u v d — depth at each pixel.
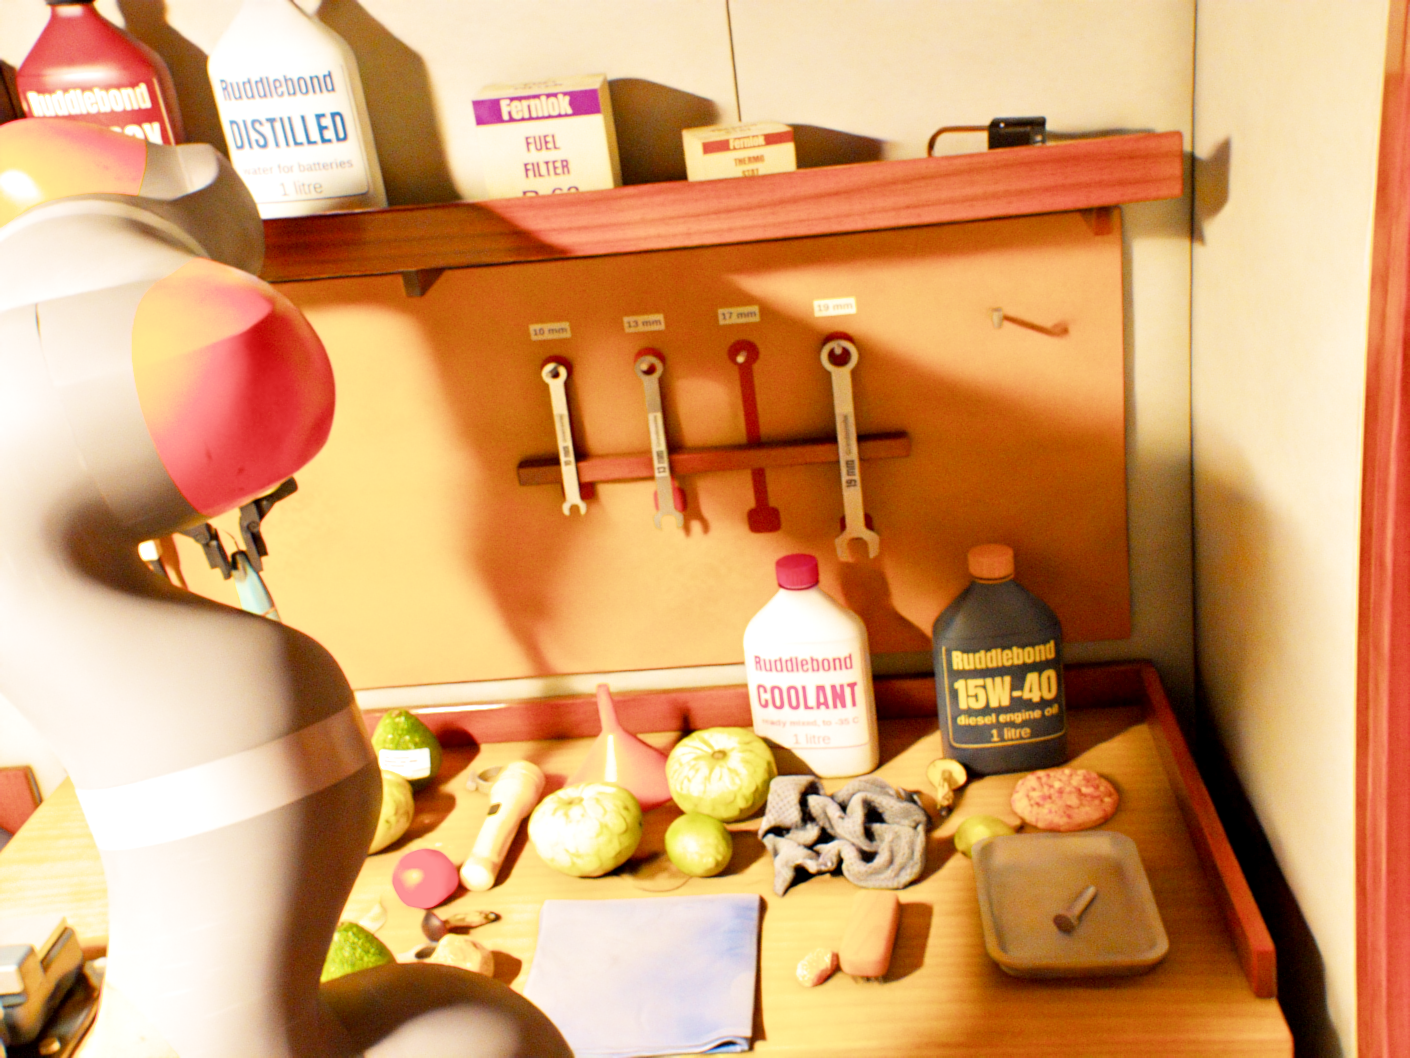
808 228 1.401
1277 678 1.395
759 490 1.690
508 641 1.779
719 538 1.715
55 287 0.946
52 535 0.817
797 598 1.628
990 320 1.604
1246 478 1.435
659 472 1.655
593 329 1.629
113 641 0.823
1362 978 1.201
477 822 1.682
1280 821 1.446
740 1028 1.329
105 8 1.548
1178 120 1.534
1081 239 1.568
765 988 1.394
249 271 1.152
